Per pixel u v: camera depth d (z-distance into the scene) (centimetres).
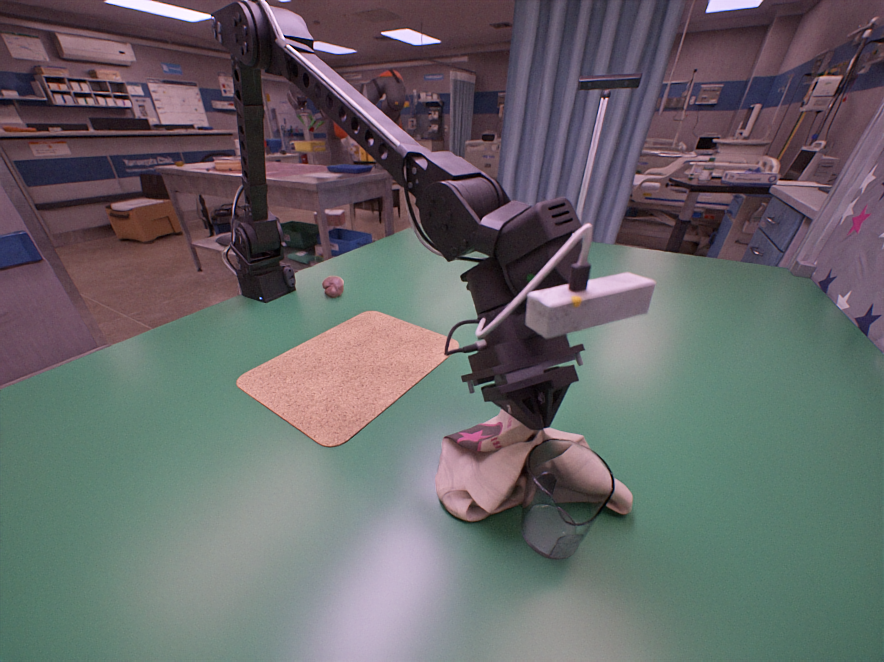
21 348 168.7
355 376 59.0
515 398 32.7
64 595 31.6
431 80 802.9
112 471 43.0
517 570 33.5
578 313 22.7
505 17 538.3
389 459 44.6
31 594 31.7
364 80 883.2
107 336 224.5
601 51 201.5
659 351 66.3
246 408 52.6
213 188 255.3
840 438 47.9
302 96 262.0
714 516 38.2
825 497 40.2
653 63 194.7
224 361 63.1
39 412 51.7
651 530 36.9
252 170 65.5
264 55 45.6
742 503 39.6
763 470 43.4
